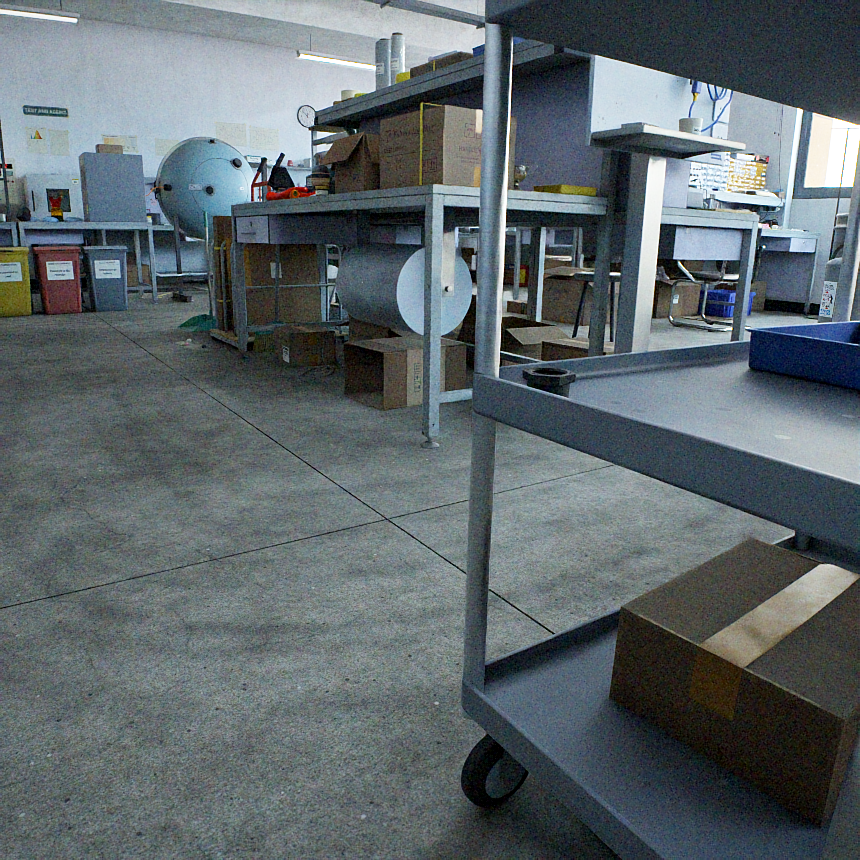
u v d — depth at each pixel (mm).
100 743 871
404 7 6639
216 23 8050
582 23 559
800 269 6648
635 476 1934
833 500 381
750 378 773
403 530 1556
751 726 620
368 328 3207
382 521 1597
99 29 7889
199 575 1323
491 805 782
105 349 3875
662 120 2155
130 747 867
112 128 8243
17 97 7606
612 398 659
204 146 6559
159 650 1078
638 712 728
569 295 5385
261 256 3992
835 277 2821
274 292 4056
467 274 2562
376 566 1378
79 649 1072
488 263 625
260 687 997
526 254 10238
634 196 2261
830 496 382
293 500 1712
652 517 1647
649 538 1530
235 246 3481
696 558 1435
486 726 723
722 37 579
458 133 1972
